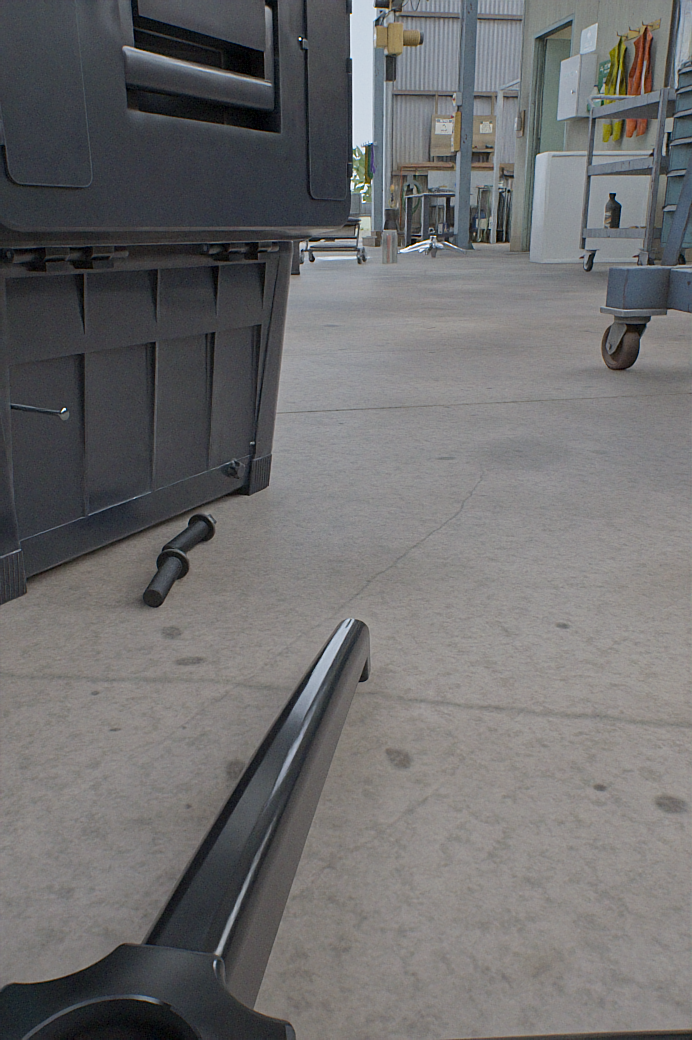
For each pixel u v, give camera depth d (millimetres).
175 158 631
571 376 1661
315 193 791
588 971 338
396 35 11873
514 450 1117
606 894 376
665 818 424
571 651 589
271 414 930
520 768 462
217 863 294
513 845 405
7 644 604
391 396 1480
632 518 855
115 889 380
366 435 1204
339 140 812
